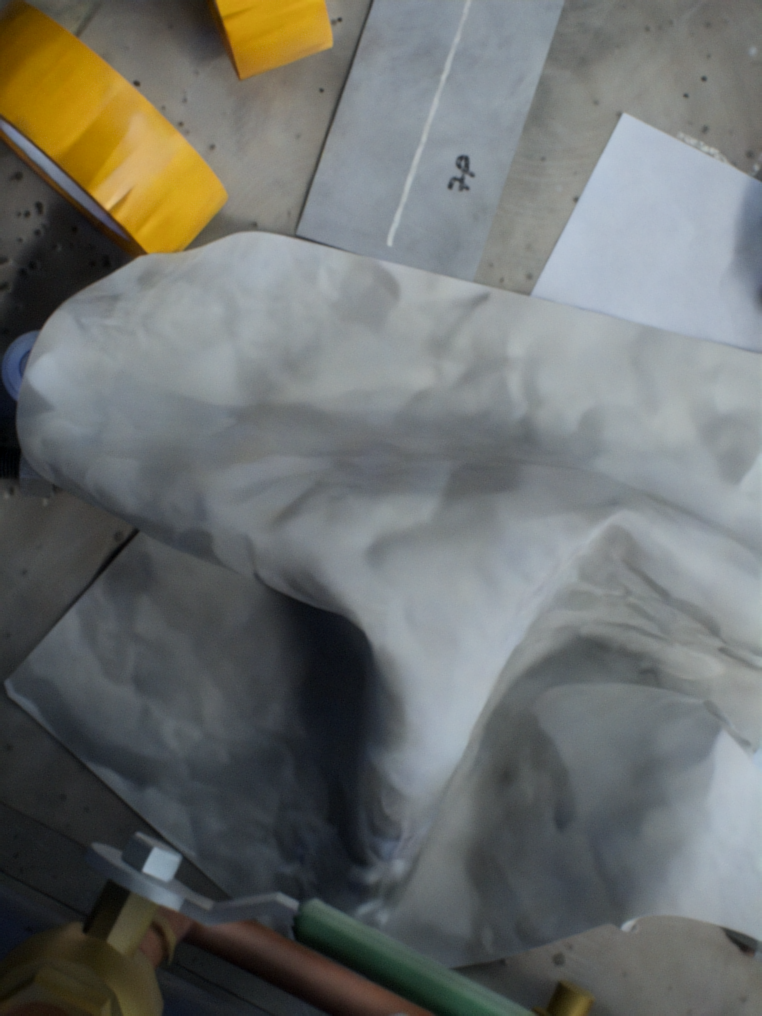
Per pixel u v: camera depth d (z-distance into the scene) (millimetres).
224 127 821
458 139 817
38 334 791
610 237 816
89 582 804
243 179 819
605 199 817
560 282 814
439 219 814
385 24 822
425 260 813
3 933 697
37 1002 366
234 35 741
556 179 819
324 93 822
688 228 816
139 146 716
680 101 822
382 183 816
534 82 820
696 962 790
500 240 817
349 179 816
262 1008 777
